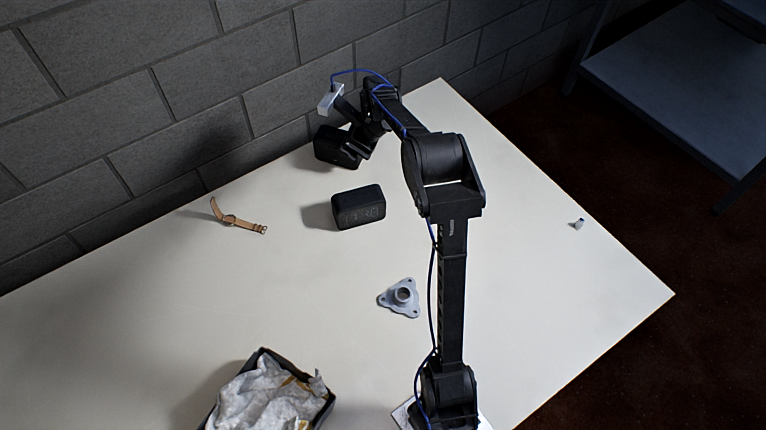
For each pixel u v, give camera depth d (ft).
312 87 5.330
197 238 3.886
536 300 3.660
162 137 4.612
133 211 5.044
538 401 3.284
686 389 6.014
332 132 4.100
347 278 3.727
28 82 3.567
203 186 5.412
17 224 4.340
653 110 7.353
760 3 5.746
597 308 3.635
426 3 5.477
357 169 4.265
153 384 3.301
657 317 6.491
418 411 3.008
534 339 3.505
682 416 5.850
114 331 3.485
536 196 4.148
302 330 3.511
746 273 6.849
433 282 3.722
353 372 3.363
